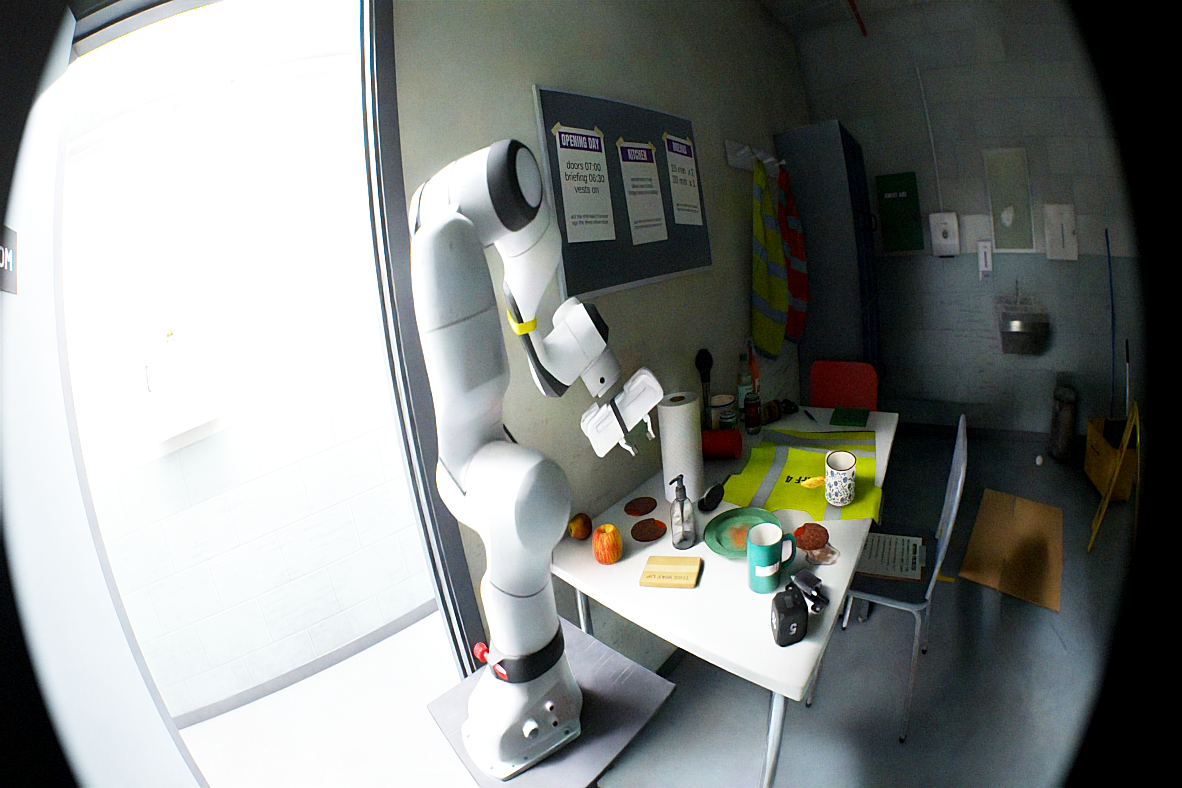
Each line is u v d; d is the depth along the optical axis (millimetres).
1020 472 1465
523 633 561
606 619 1288
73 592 250
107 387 986
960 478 692
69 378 364
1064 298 1222
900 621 1246
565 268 1123
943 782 593
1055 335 1334
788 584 740
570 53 1135
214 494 1420
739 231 1791
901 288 2457
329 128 1742
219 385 1447
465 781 1208
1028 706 519
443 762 1288
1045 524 1022
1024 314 1410
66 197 691
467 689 698
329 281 1818
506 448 538
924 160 2055
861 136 2441
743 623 697
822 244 2039
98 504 919
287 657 1625
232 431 1496
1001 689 664
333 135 1762
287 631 1641
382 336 897
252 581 1533
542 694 565
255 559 1554
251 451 1564
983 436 1983
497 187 509
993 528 1293
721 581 827
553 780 503
